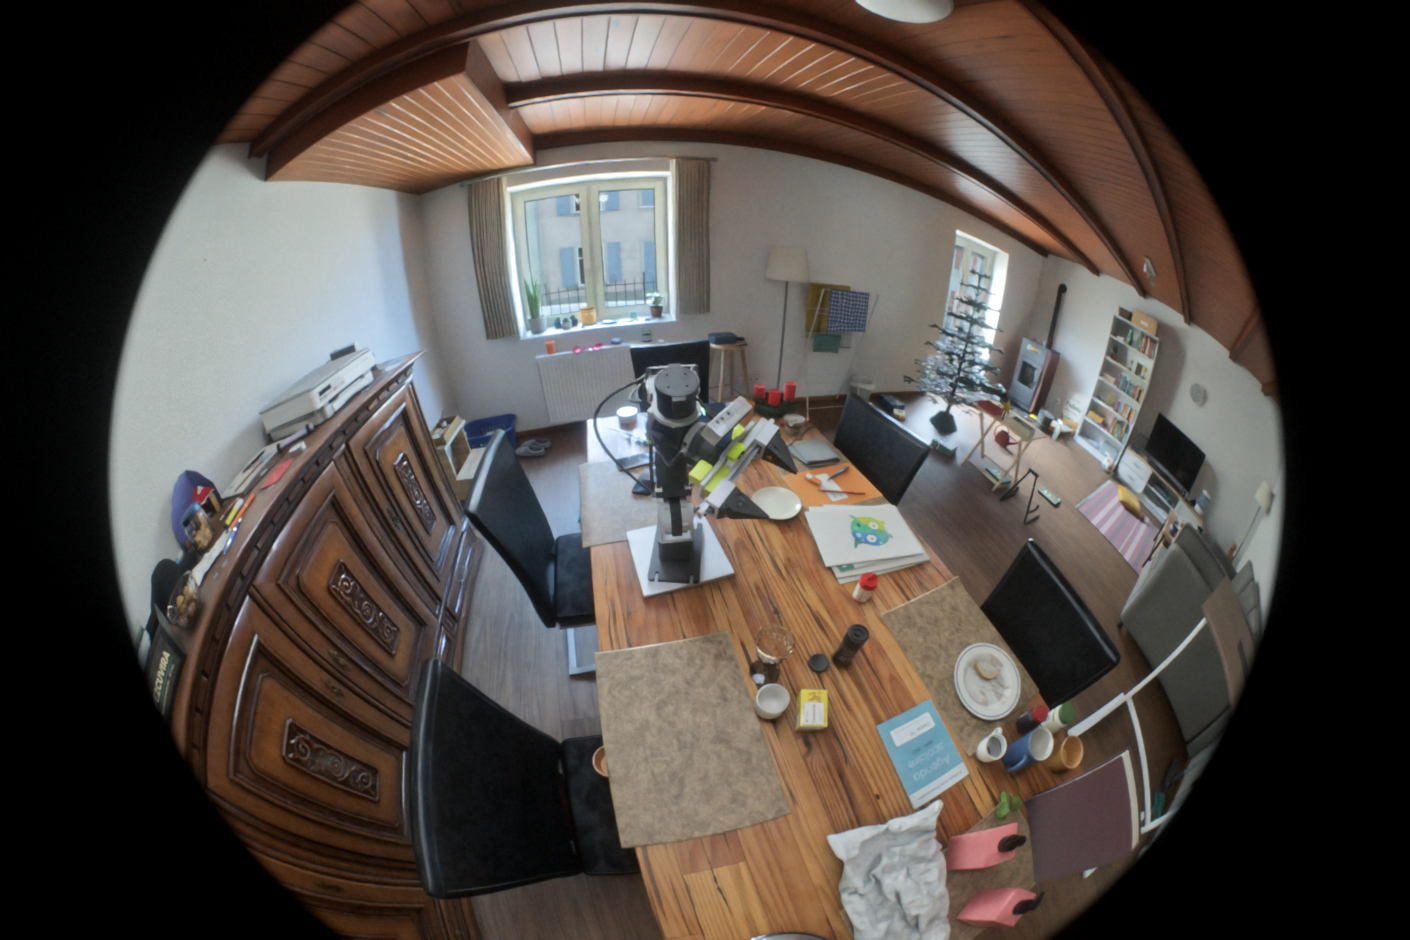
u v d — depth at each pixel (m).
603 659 0.705
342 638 0.631
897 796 0.421
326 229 0.787
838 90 0.974
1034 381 3.448
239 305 0.399
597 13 0.382
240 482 0.458
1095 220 0.950
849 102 1.084
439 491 1.481
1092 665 0.390
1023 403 3.752
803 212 2.453
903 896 0.211
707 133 1.858
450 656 1.230
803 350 3.240
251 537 0.337
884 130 1.286
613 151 1.880
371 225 1.156
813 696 0.590
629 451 1.384
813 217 2.492
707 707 0.622
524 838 0.382
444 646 1.217
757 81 1.019
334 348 1.075
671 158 1.957
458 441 2.296
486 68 0.547
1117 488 2.226
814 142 1.901
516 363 2.657
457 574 1.527
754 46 0.686
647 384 0.600
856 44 0.489
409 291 1.773
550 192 2.111
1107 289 2.135
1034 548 0.640
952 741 0.483
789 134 1.799
